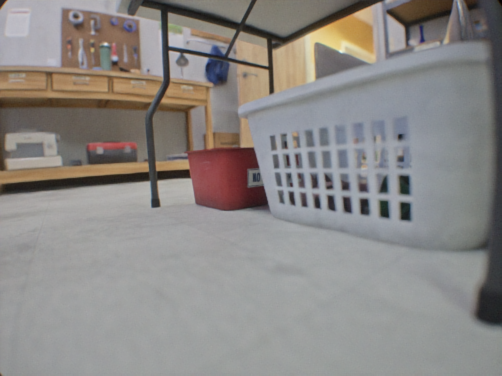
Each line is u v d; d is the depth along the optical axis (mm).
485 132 303
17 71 1610
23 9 1925
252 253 406
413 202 376
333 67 1301
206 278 326
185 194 1220
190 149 2956
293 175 555
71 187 2099
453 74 296
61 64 2186
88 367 174
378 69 349
